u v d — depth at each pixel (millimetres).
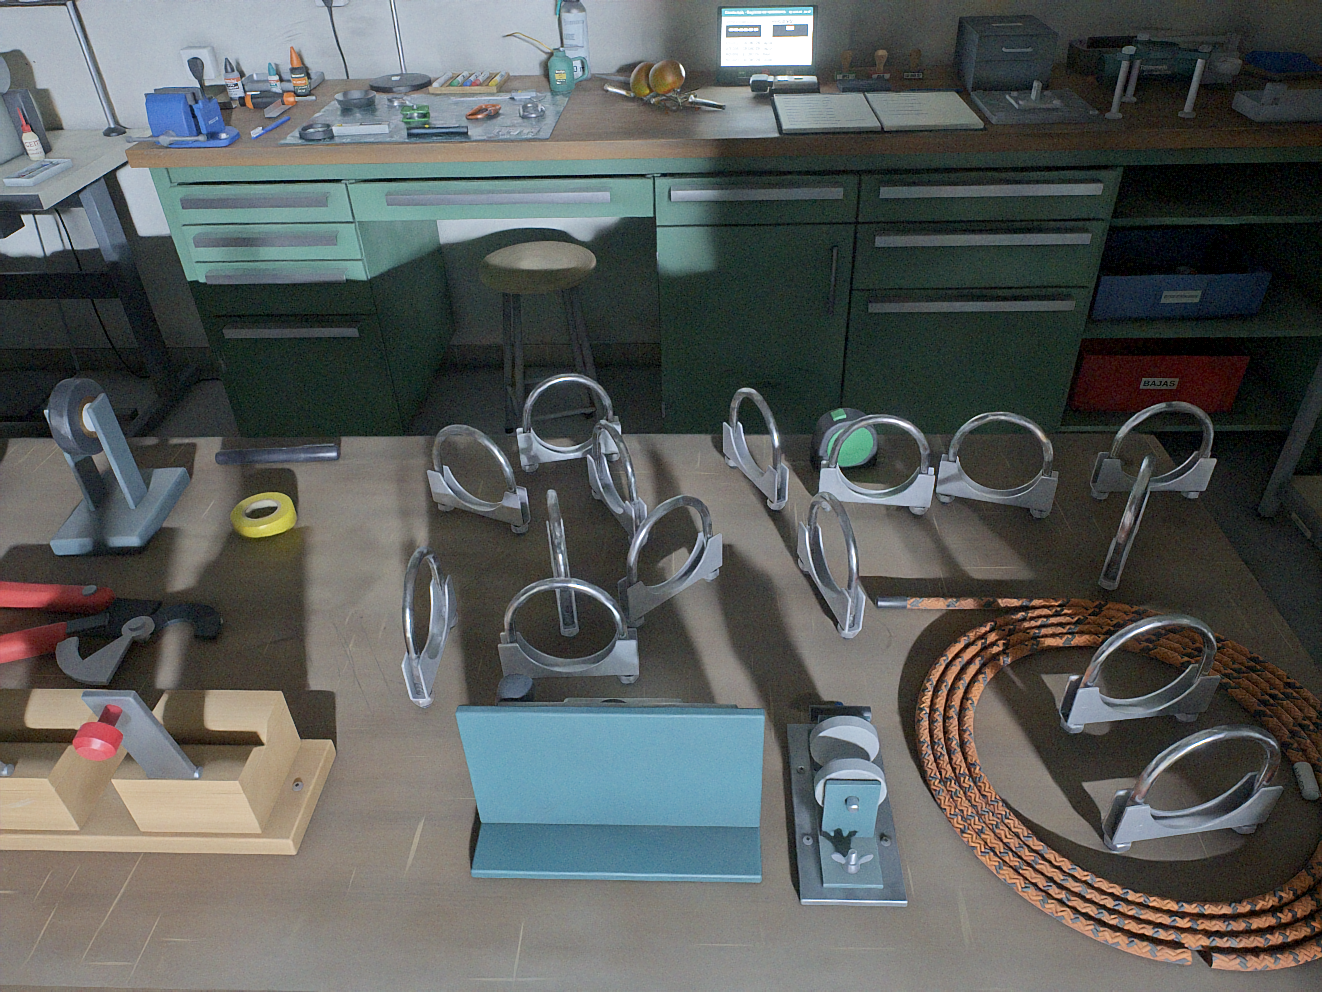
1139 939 597
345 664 826
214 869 668
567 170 2123
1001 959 599
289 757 712
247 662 831
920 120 2045
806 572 900
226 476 1069
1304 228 2429
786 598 878
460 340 3083
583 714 611
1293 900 625
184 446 1124
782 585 893
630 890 645
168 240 2920
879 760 719
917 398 2394
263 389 2452
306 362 2401
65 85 2664
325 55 2591
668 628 850
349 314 2329
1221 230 2743
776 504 965
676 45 2543
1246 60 2452
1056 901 620
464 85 2436
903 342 2305
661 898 640
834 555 926
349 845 680
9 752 660
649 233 2849
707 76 2499
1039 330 2273
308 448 1082
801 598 877
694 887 646
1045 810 686
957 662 792
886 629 841
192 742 677
